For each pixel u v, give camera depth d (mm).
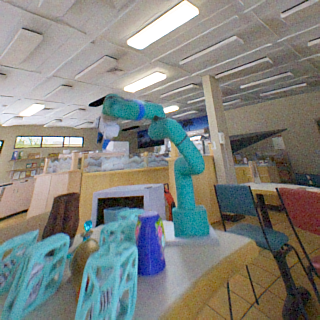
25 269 709
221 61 4724
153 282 649
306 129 7311
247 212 1972
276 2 3075
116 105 868
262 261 2899
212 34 3700
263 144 8090
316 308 2412
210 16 3243
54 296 703
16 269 864
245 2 3019
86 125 9931
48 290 740
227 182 4548
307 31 3809
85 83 5360
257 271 2690
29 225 1365
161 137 962
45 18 3051
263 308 2239
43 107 6771
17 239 889
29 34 3251
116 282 518
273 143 7868
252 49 4307
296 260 3072
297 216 1730
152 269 680
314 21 3593
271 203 5284
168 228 996
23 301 680
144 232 703
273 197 5273
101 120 928
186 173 970
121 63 4500
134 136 13061
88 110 7877
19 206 8317
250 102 8206
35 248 730
